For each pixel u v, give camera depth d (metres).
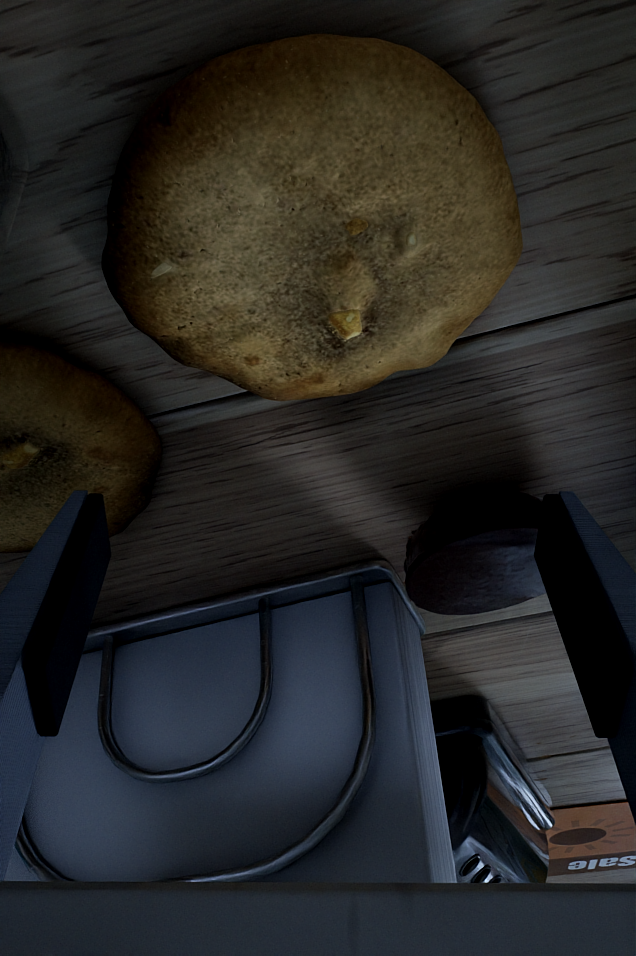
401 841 0.257
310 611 0.311
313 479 0.269
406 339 0.209
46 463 0.237
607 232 0.204
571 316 0.225
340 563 0.306
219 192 0.175
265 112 0.164
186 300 0.196
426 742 0.292
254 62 0.160
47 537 0.110
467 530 0.256
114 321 0.217
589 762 0.467
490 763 0.393
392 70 0.161
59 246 0.199
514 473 0.272
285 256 0.188
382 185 0.175
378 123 0.166
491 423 0.254
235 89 0.162
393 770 0.270
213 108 0.165
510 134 0.184
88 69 0.168
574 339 0.230
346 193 0.176
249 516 0.282
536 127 0.183
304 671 0.299
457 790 0.377
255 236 0.183
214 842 0.277
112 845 0.288
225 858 0.272
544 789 0.485
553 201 0.197
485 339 0.229
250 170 0.171
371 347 0.211
